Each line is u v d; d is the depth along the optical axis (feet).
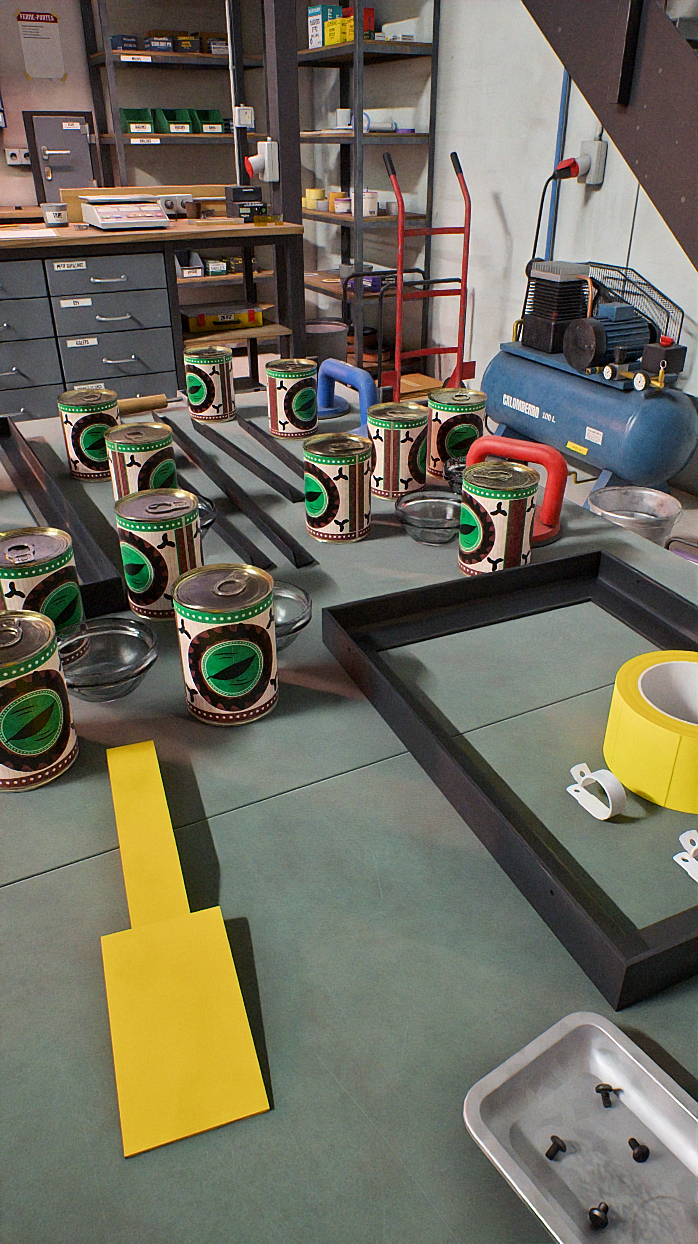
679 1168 1.189
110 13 15.435
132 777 1.835
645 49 6.626
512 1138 1.225
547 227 12.292
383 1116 1.263
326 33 14.153
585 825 1.796
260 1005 1.425
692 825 1.796
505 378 11.408
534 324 11.055
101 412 3.469
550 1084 1.291
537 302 11.026
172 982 1.429
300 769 1.958
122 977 1.434
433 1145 1.226
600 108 7.160
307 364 4.055
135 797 1.779
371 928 1.563
